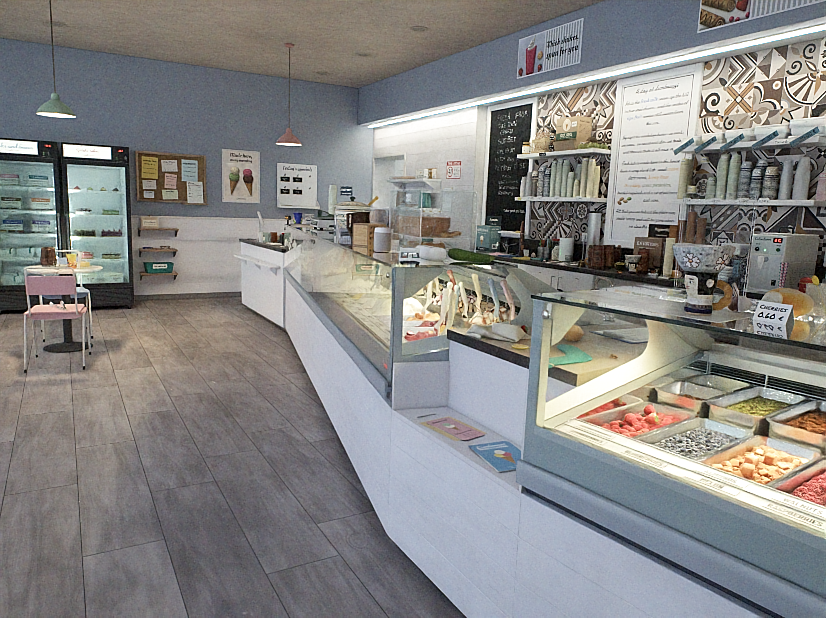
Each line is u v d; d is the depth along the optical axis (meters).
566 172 6.038
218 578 2.298
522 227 6.555
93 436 3.610
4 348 5.571
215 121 8.552
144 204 8.272
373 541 2.592
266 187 9.044
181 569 2.346
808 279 3.849
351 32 6.470
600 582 1.537
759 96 4.552
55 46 7.508
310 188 9.330
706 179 4.956
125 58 7.895
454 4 5.464
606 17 5.202
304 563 2.415
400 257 2.365
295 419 4.020
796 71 4.317
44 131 7.589
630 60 5.006
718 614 1.300
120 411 4.048
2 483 2.985
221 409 4.159
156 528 2.630
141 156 8.153
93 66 7.736
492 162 7.371
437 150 8.132
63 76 7.597
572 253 6.142
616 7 5.105
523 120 6.847
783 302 1.370
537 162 6.694
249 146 8.832
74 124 7.733
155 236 8.397
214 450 3.473
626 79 5.570
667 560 1.408
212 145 8.582
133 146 8.098
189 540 2.547
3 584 2.216
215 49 7.416
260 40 6.926
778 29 4.020
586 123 5.933
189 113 8.371
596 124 5.937
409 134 8.758
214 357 5.529
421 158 8.500
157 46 7.374
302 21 6.144
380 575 2.355
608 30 5.190
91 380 4.704
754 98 4.585
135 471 3.170
